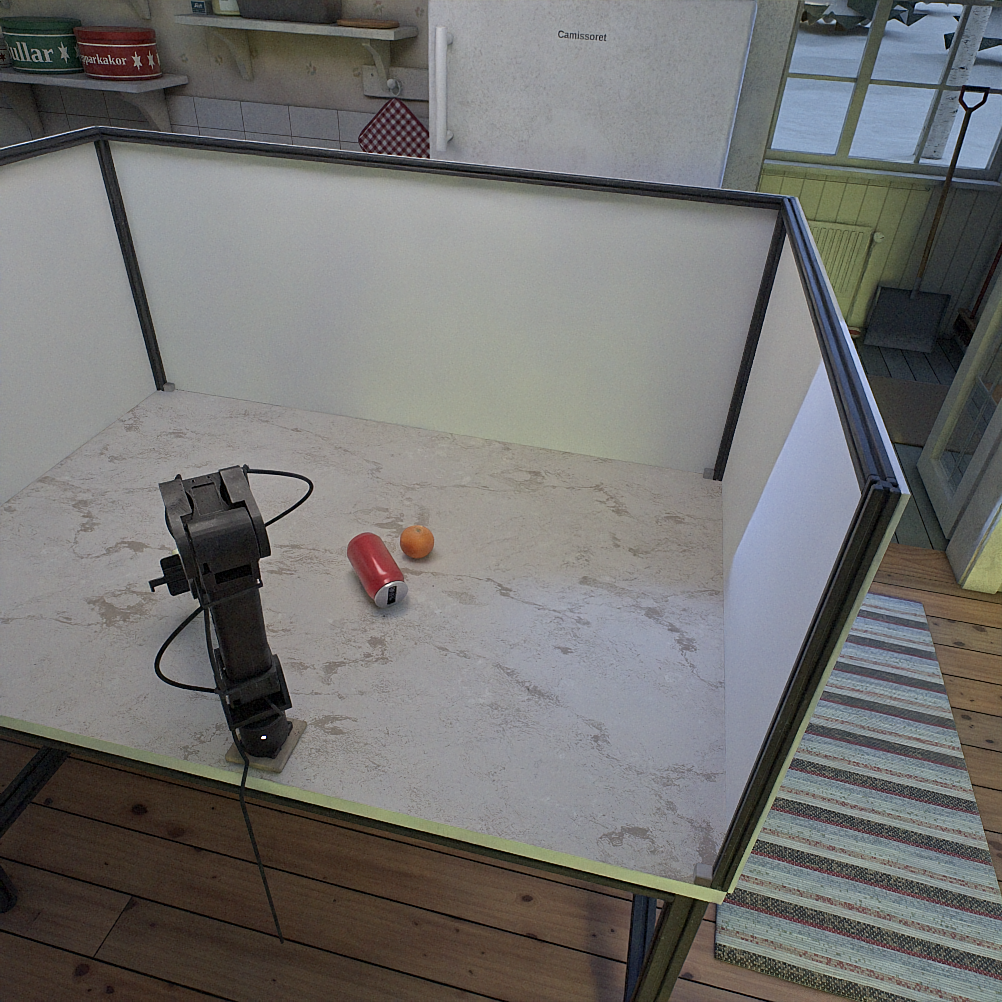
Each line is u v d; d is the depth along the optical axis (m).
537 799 0.960
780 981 1.495
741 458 1.361
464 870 1.648
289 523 1.401
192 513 0.760
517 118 1.434
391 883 1.617
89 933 1.506
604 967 1.501
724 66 1.310
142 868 1.617
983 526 2.419
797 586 0.792
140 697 1.060
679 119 1.372
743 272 1.355
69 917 1.528
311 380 1.701
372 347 1.617
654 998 1.109
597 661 1.158
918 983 1.498
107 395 1.632
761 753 0.743
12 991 1.415
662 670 1.149
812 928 1.576
